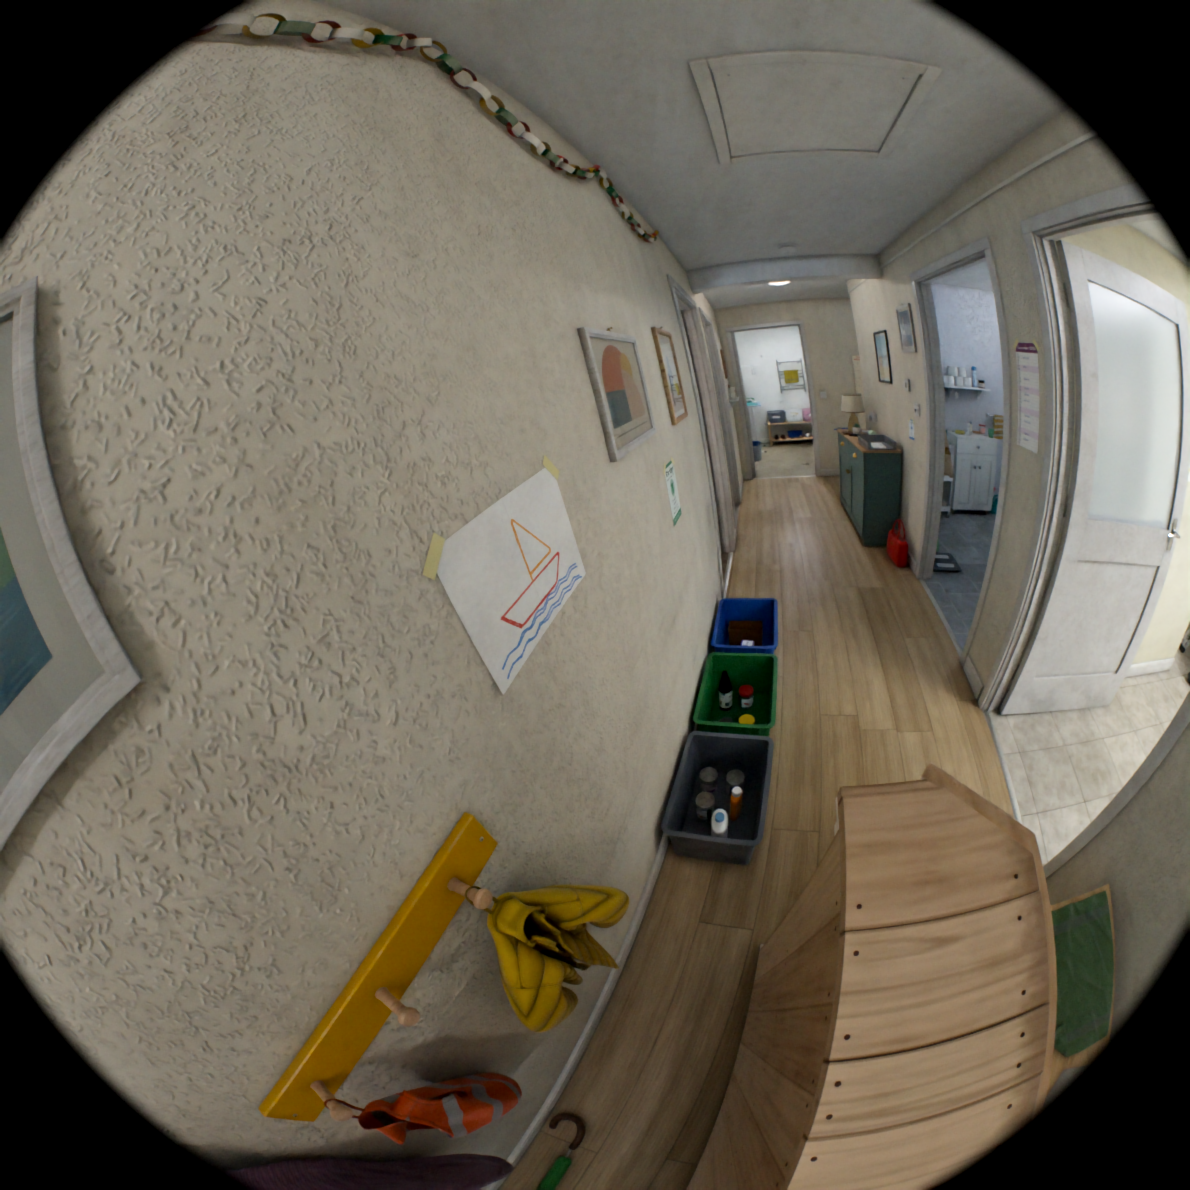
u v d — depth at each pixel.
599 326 0.783
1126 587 0.537
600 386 0.740
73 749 0.073
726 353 4.197
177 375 0.141
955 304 1.927
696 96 0.409
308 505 0.263
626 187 0.956
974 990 0.105
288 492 0.245
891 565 2.436
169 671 0.157
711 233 1.499
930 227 0.823
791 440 6.656
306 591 0.265
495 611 0.485
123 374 0.100
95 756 0.093
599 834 0.765
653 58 0.269
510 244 0.470
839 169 0.666
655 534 1.114
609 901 0.468
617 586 0.850
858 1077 0.095
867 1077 0.090
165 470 0.150
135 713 0.129
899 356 1.881
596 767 0.751
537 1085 0.444
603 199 0.836
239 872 0.171
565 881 0.627
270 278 0.183
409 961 0.279
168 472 0.152
